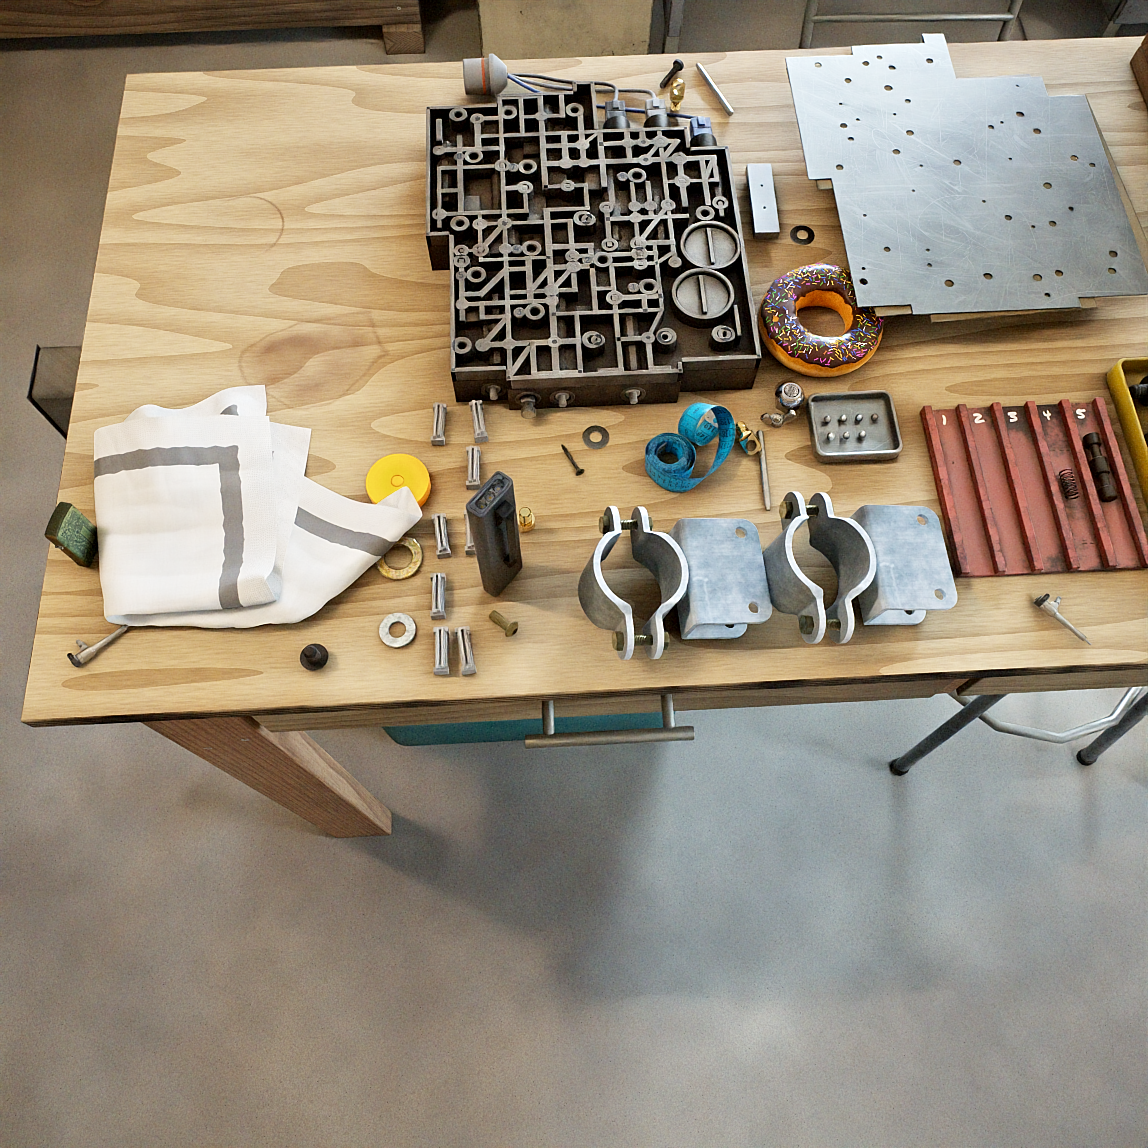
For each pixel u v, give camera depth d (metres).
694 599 0.687
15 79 2.173
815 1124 1.392
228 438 0.764
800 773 1.584
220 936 1.487
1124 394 0.784
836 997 1.456
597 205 0.841
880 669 0.715
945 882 1.520
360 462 0.780
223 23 2.131
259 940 1.485
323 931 1.490
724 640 0.723
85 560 0.737
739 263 0.814
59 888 1.514
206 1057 1.424
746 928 1.493
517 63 0.950
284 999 1.454
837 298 0.816
